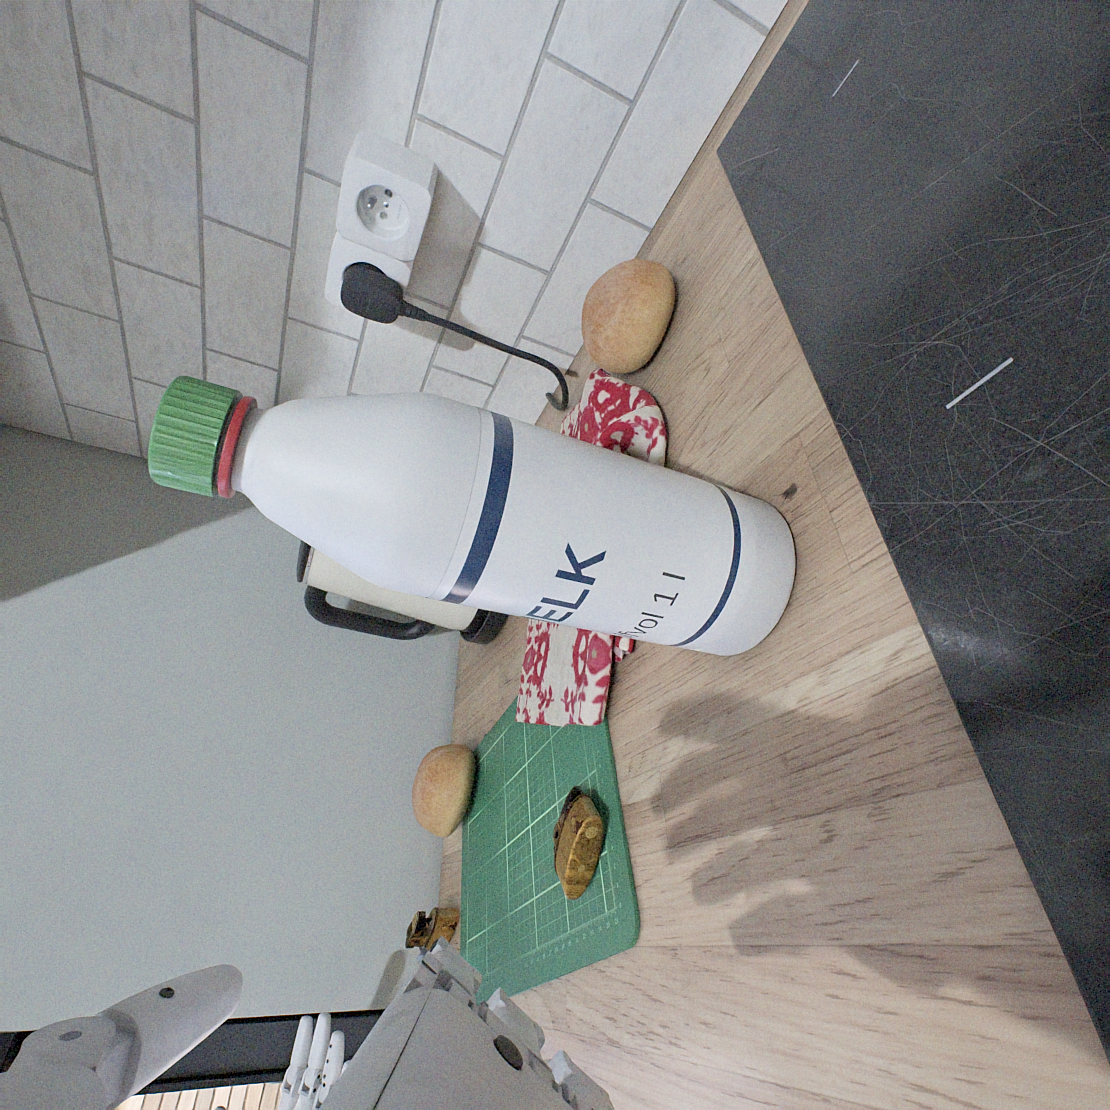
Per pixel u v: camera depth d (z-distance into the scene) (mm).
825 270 288
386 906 601
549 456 229
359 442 206
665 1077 269
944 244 229
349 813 633
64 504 682
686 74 426
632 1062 291
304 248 528
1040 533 174
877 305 253
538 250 532
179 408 197
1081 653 158
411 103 439
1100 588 158
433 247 529
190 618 672
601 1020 321
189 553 712
